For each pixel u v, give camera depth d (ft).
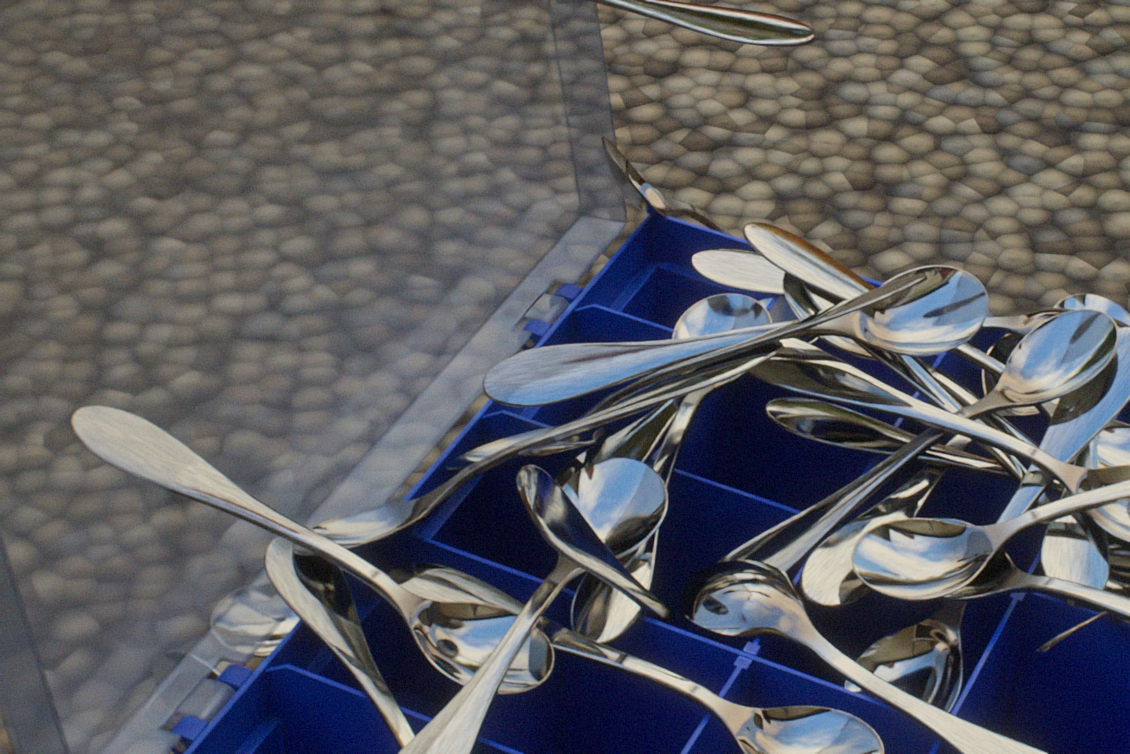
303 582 2.707
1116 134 4.010
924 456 2.887
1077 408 2.877
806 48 4.214
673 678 2.607
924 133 4.008
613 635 2.667
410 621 2.620
